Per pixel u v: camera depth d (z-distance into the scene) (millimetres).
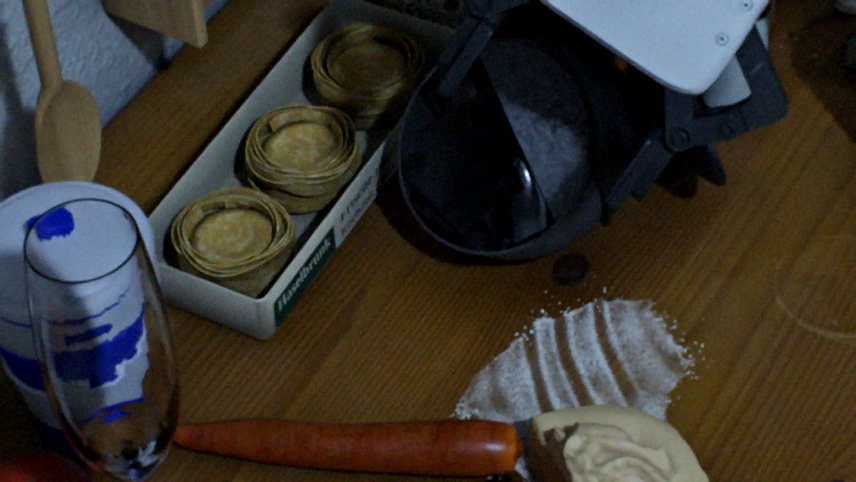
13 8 1133
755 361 1099
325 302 1140
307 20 1292
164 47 1276
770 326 1115
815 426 1070
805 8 1280
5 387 1110
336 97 1205
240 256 1130
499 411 1085
